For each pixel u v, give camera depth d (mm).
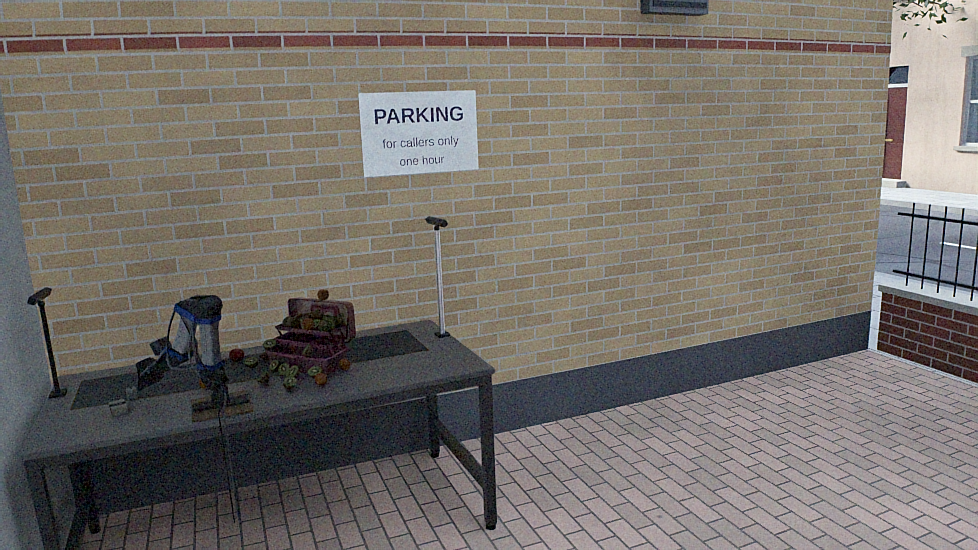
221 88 3013
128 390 2586
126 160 2922
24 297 2726
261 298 3251
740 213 4251
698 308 4264
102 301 2989
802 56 4212
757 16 4026
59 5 2715
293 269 3283
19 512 2315
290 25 3071
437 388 2733
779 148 4275
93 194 2897
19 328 2608
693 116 3983
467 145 3493
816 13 4193
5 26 2656
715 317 4331
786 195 4369
